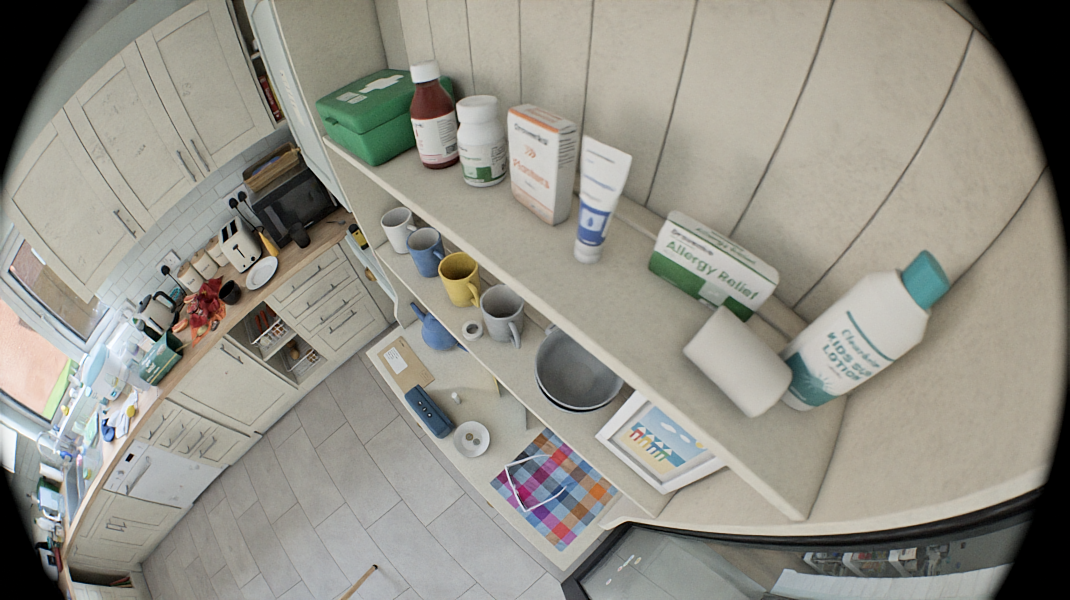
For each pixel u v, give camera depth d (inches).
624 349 9.24
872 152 4.58
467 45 12.81
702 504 13.58
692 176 10.25
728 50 6.04
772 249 9.41
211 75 21.86
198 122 24.90
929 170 3.22
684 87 8.03
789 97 5.69
